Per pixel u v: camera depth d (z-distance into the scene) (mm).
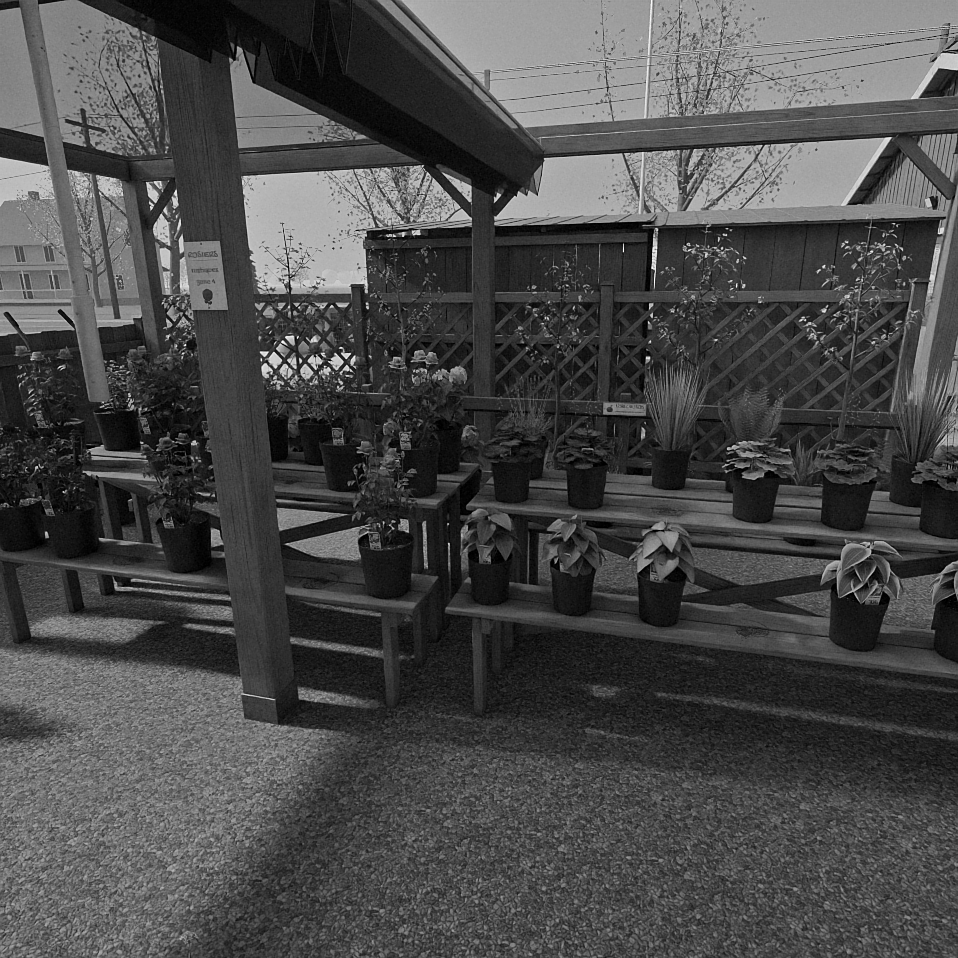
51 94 900
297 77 1916
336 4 1883
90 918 1690
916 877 1784
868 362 4532
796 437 4786
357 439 2785
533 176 4298
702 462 5007
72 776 2181
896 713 2457
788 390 4830
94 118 3848
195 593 3469
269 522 2288
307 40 1678
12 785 2144
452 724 2420
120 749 2306
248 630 2342
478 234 4777
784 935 1629
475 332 4986
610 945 1609
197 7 1498
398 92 2217
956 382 7969
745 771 2175
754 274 4677
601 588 3482
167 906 1721
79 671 2776
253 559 2247
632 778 2149
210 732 2389
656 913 1689
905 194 10225
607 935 1634
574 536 2230
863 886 1759
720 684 2644
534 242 4995
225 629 3104
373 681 2686
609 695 2581
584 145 4424
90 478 2968
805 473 2760
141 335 5868
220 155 1916
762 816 1991
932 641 2102
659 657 2838
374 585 2408
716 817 1989
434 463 2607
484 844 1902
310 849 1890
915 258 4390
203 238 1959
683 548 2175
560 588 2265
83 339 984
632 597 2414
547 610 2324
